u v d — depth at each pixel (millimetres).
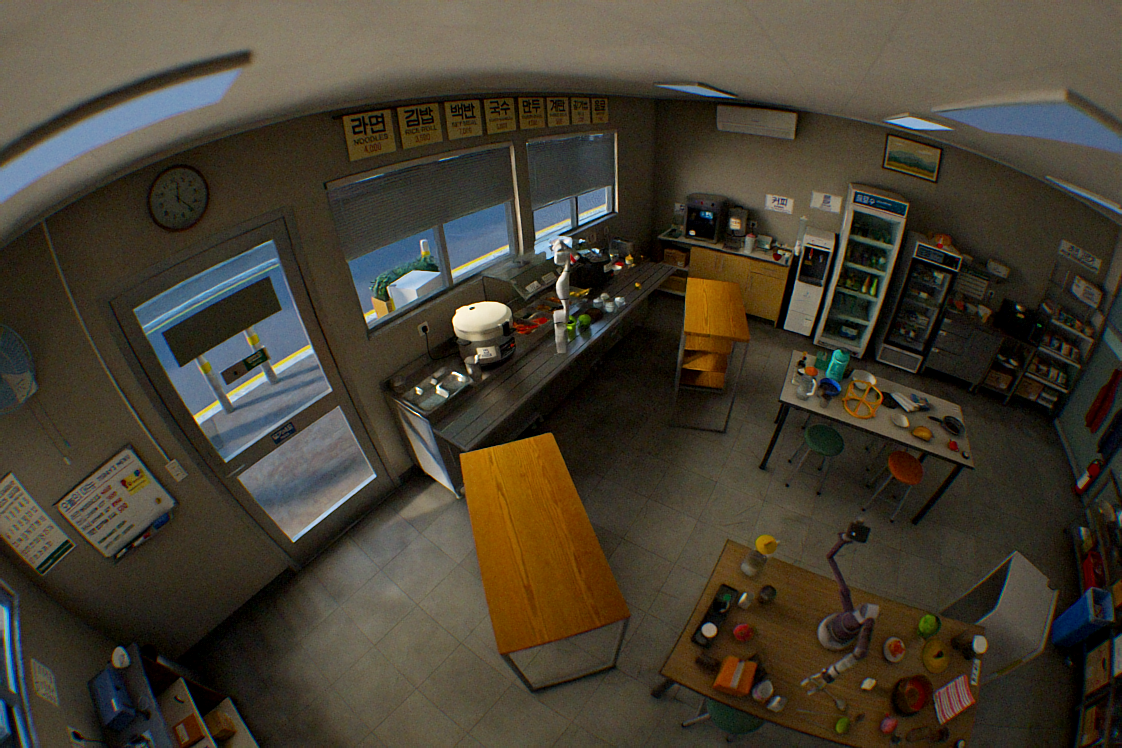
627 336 4672
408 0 473
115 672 658
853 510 2429
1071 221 1834
